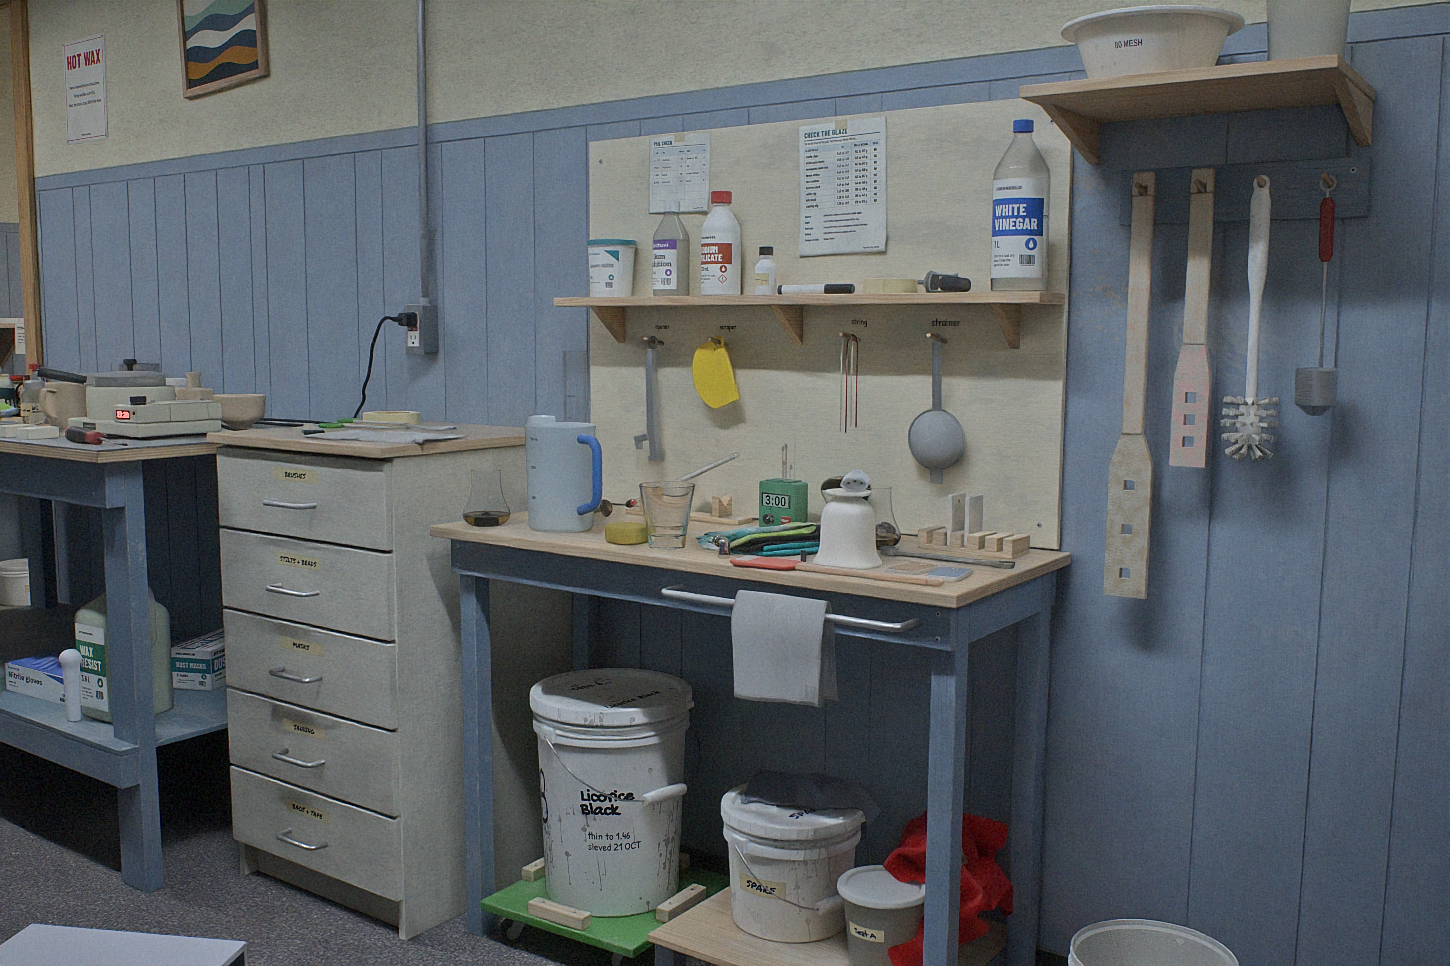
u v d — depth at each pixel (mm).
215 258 3269
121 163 3477
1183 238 1903
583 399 2603
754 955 2044
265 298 3166
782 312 2217
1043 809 2118
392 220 2877
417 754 2353
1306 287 1812
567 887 2285
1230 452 1806
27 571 5158
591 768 2228
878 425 2206
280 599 2454
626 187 2470
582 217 2561
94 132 3536
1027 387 2047
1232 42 1837
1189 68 1701
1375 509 1787
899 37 2134
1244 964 1948
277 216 3110
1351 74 1592
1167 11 1660
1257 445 1805
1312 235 1801
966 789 2192
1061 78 1985
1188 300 1850
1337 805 1851
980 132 2052
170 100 3321
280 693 2482
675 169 2398
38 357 3795
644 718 2219
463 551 2280
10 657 3171
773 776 2253
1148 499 1906
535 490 2212
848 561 1886
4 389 3358
